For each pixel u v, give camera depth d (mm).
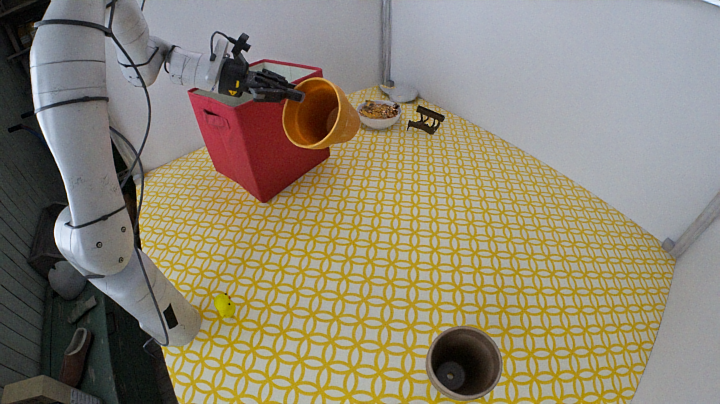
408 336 499
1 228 807
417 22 1033
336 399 420
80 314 907
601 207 717
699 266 408
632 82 533
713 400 178
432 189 788
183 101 859
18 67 1203
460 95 1049
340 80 1208
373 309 542
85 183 252
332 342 495
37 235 1056
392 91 1266
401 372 451
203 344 482
